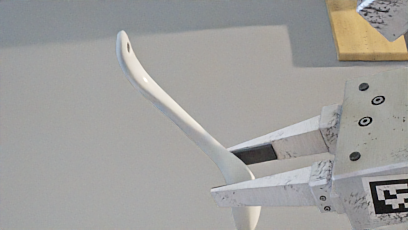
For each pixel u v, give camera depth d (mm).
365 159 573
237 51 924
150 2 989
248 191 618
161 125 840
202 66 905
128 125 840
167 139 826
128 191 778
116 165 801
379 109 603
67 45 932
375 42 919
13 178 789
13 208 762
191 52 922
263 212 759
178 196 773
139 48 928
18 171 795
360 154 578
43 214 757
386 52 907
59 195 774
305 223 750
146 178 789
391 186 568
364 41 921
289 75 895
